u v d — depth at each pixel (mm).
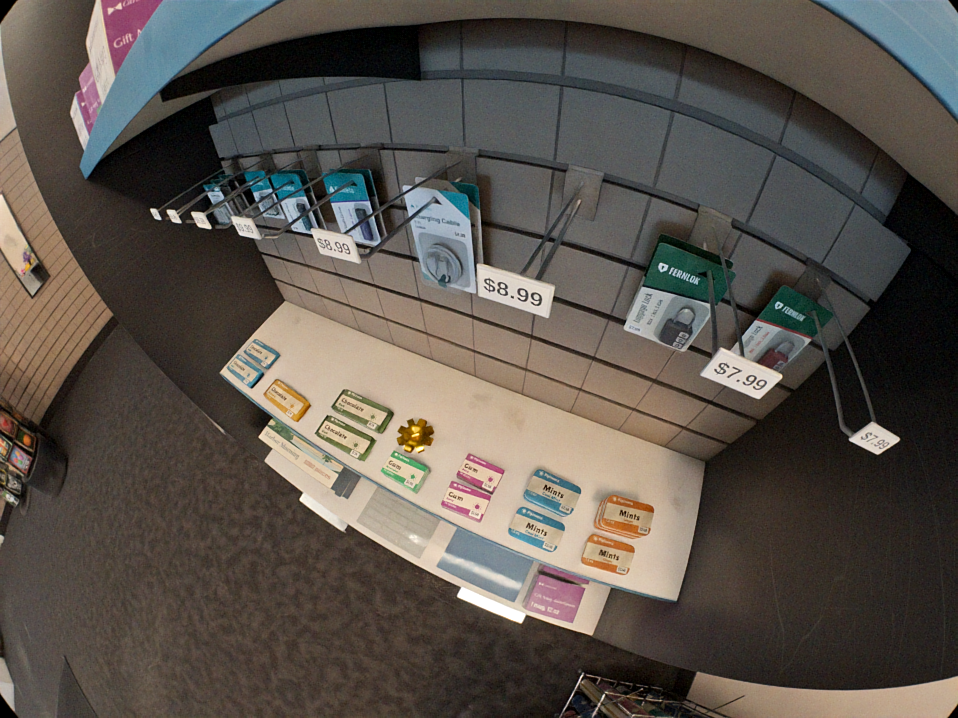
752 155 205
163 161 391
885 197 129
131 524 861
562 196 345
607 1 89
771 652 167
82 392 1295
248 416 885
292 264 722
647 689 628
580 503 558
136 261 424
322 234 230
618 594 688
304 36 148
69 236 248
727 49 113
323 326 832
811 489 250
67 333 1217
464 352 678
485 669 731
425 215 369
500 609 763
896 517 105
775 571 245
